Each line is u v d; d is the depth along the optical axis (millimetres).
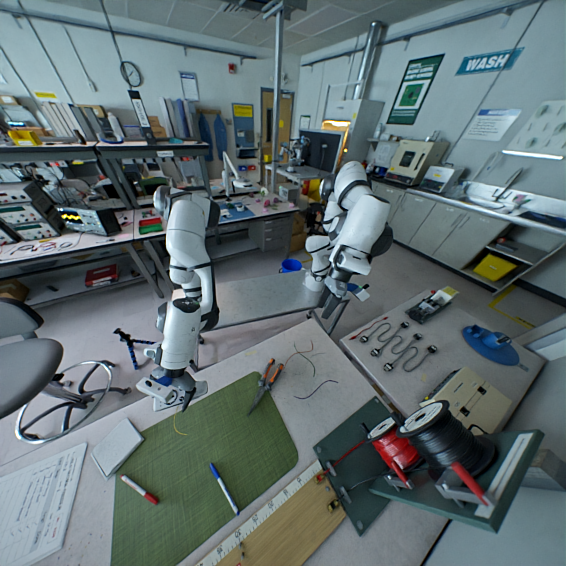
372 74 3174
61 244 1402
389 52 2885
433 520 486
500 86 2125
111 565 421
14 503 481
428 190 2674
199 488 512
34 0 2528
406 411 670
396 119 3080
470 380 676
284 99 4641
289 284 1274
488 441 355
